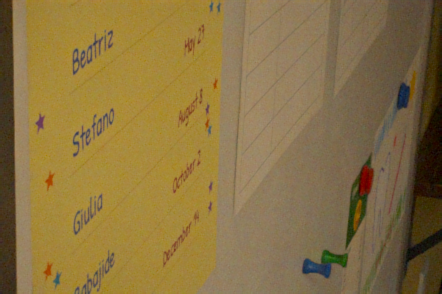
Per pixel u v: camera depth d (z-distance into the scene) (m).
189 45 0.552
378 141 1.183
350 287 1.156
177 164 0.562
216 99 0.609
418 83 1.430
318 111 0.871
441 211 2.208
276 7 0.701
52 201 0.429
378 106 1.150
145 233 0.533
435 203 2.064
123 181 0.496
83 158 0.450
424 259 2.030
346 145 1.010
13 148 0.378
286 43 0.739
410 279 1.855
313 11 0.798
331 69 0.894
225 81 0.622
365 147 1.112
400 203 1.438
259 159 0.718
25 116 0.397
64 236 0.445
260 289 0.779
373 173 1.117
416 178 1.555
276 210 0.788
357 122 1.046
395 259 1.486
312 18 0.799
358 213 1.130
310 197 0.893
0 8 0.354
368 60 1.051
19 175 0.399
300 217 0.868
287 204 0.818
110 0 0.451
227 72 0.623
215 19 0.586
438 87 1.809
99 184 0.470
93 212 0.469
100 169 0.469
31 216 0.413
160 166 0.539
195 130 0.582
